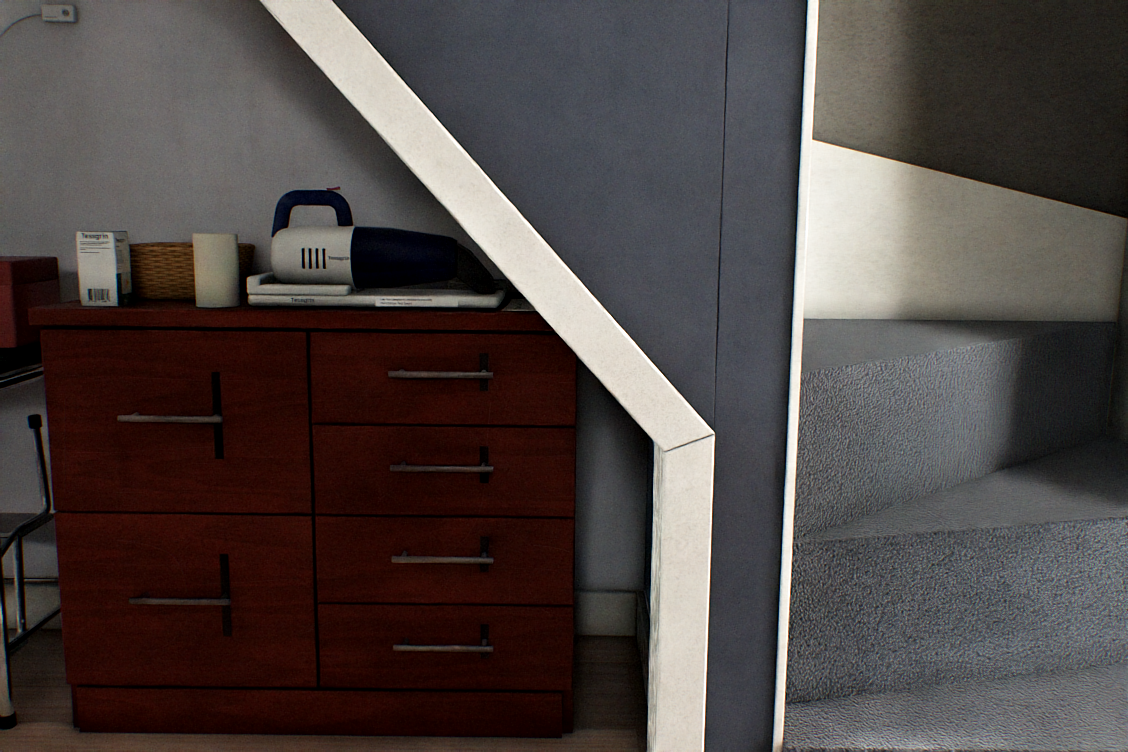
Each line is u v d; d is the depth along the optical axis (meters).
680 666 1.235
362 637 1.648
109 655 1.655
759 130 1.146
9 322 1.679
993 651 1.436
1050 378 1.807
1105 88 1.920
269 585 1.634
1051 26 1.903
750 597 1.236
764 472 1.210
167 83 1.924
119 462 1.602
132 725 1.677
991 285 1.963
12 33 1.911
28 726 1.697
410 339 1.569
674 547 1.211
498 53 1.134
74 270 1.982
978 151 1.940
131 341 1.571
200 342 1.571
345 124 1.935
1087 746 1.258
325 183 1.953
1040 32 1.904
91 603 1.640
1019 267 1.957
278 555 1.626
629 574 2.078
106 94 1.928
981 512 1.471
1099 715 1.336
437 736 1.678
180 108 1.932
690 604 1.223
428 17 1.128
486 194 1.145
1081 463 1.769
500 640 1.648
